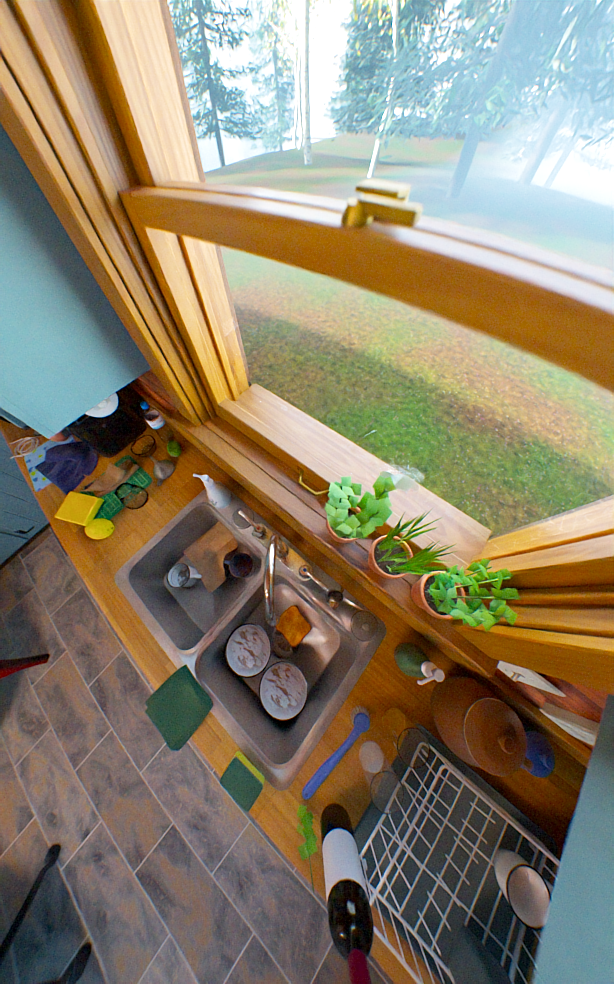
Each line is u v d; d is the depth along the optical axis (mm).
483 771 502
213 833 1030
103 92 213
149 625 662
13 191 256
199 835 1026
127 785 1112
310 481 562
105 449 887
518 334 139
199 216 227
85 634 1442
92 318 411
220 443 632
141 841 1012
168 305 406
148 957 836
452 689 506
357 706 565
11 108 187
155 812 1065
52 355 396
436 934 375
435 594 351
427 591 403
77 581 1592
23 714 1243
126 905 905
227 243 232
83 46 189
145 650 637
